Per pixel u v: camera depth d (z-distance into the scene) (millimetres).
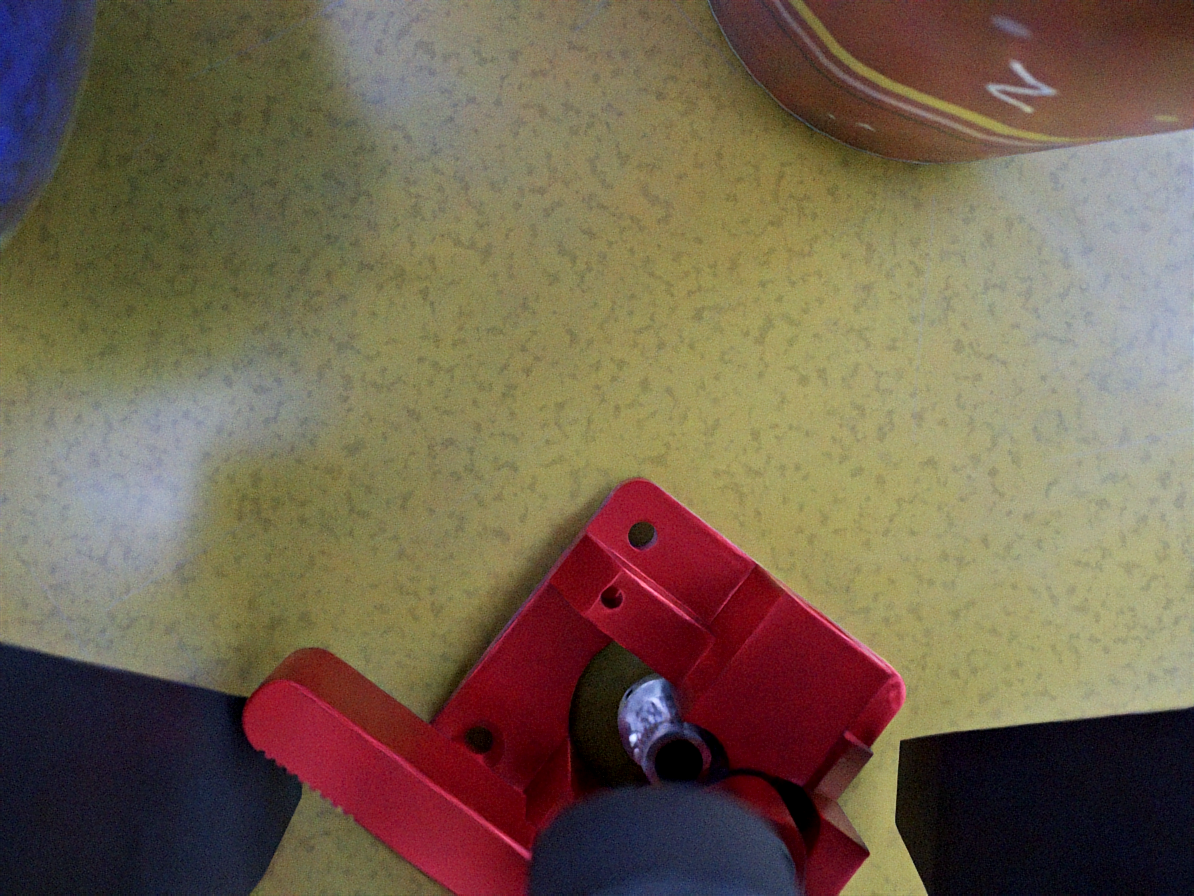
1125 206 134
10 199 95
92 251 130
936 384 134
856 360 134
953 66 80
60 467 132
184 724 99
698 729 119
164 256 131
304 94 130
